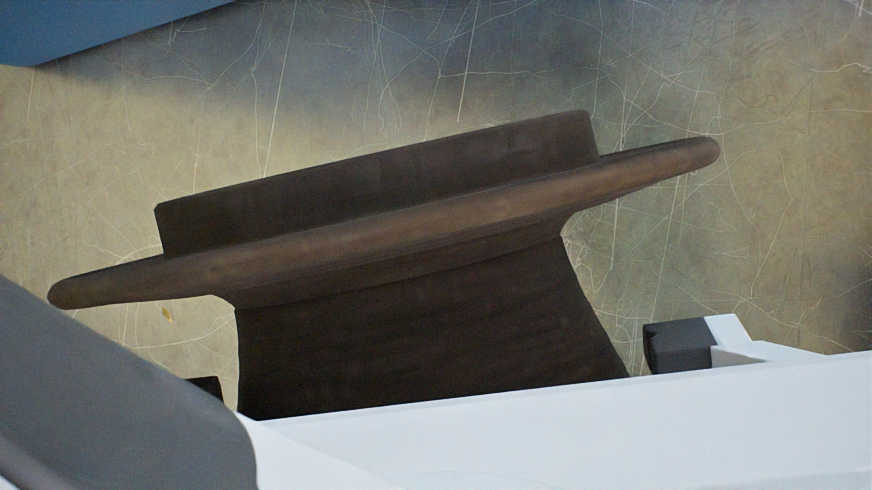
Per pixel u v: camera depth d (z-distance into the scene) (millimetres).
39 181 567
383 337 255
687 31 460
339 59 513
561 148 260
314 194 246
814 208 441
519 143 253
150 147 546
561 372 260
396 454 205
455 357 254
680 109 460
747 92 451
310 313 259
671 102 461
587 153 268
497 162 251
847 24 439
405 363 254
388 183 246
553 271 269
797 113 444
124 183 550
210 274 232
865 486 187
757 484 187
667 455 195
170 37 544
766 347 250
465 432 209
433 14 498
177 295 249
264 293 261
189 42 540
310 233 229
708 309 454
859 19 438
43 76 568
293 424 218
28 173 569
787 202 445
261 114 526
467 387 253
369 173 245
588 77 473
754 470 189
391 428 213
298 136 519
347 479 113
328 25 515
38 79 569
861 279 435
